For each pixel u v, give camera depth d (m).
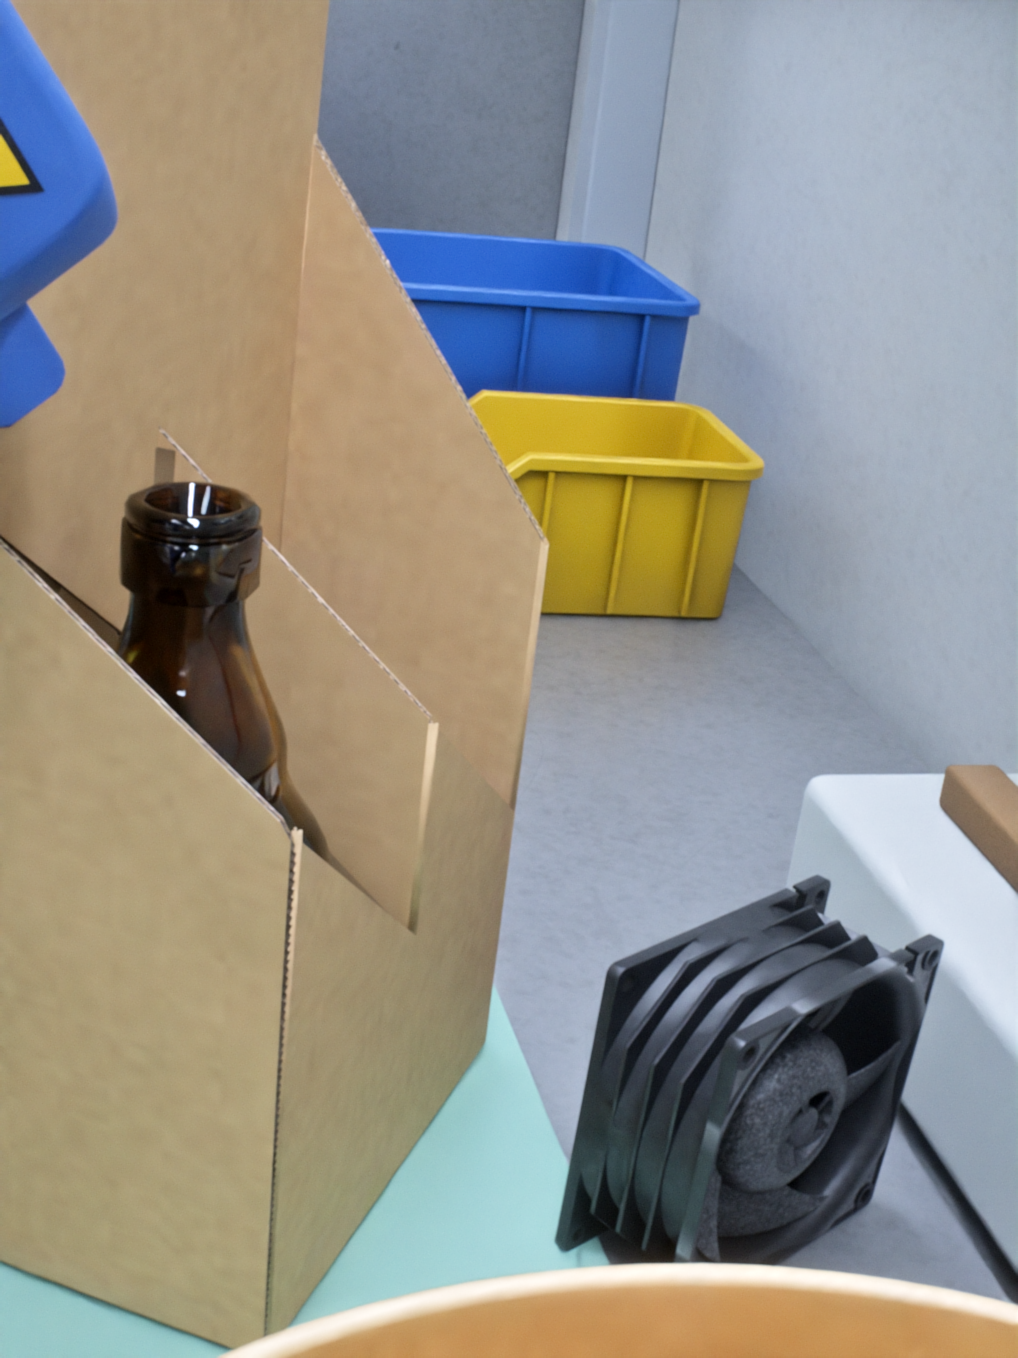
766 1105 0.421
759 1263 0.446
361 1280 0.425
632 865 0.632
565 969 0.566
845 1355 0.227
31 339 0.322
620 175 1.042
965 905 0.499
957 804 0.542
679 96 1.117
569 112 1.340
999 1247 0.446
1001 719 0.743
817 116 0.918
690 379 1.097
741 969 0.420
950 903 0.500
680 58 1.115
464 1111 0.491
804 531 0.936
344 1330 0.209
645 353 0.919
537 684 0.764
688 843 0.651
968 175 0.768
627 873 0.627
